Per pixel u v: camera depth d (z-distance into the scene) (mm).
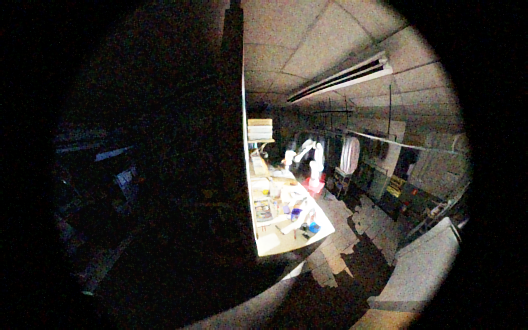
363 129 1817
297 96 1520
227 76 166
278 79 1219
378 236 618
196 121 1093
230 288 598
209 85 739
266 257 633
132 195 729
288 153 1346
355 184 2693
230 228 523
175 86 658
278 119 4951
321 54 301
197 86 648
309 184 1557
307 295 409
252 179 1657
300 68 706
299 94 1400
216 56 409
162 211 1257
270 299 455
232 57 128
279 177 1745
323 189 2781
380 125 1014
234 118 232
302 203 1110
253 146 1761
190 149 1377
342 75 357
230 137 252
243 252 633
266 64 712
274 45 334
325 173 3805
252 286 668
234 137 254
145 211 769
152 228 937
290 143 5602
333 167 4400
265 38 245
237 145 264
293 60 557
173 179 1588
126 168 1244
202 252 557
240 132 250
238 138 256
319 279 581
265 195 1274
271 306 354
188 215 1330
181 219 1538
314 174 1437
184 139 1330
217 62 523
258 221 914
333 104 1818
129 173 696
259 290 603
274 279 775
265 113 4747
